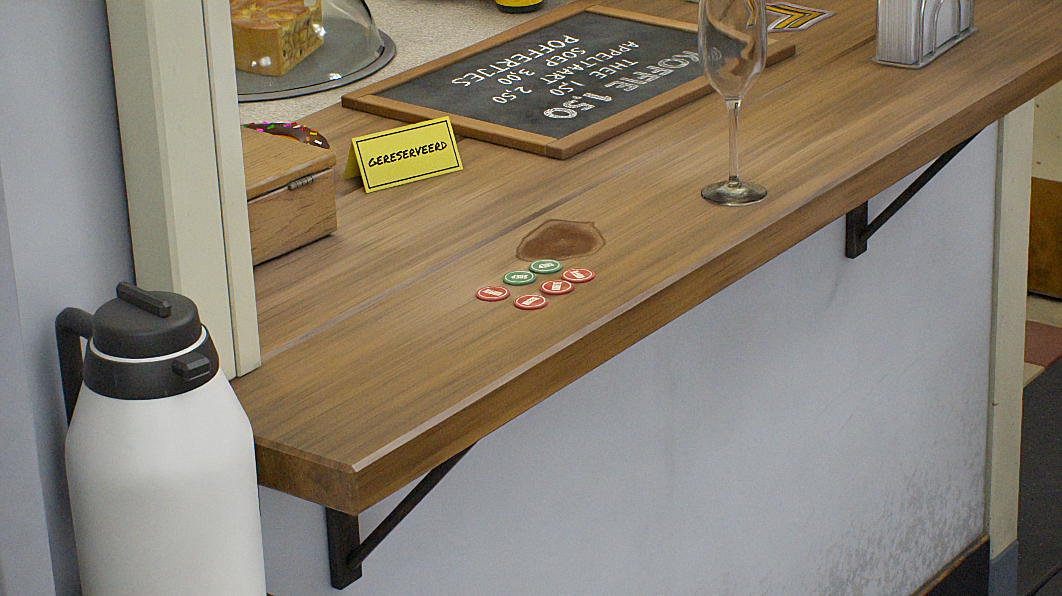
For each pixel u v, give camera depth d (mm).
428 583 2260
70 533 1874
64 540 1871
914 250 2910
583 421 2413
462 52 2607
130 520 1712
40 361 1813
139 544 1719
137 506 1707
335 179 2309
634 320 2031
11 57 1731
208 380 1719
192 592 1738
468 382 1895
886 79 2514
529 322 1994
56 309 1815
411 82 2534
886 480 2974
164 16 1771
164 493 1704
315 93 2604
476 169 2320
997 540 3246
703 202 2221
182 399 1704
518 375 1913
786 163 2304
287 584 2096
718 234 2150
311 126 2448
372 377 1910
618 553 2515
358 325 2001
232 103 1846
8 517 1632
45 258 1796
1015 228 3094
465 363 1927
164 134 1797
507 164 2329
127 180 1832
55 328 1805
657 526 2566
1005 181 3045
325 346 1966
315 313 2026
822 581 2893
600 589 2502
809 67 2558
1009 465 3228
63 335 1800
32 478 1642
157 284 1851
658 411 2522
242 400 1881
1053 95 4152
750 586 2754
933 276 2964
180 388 1701
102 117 1813
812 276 2724
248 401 1879
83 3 1775
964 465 3145
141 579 1730
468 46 2625
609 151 2351
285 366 1934
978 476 3186
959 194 2975
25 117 1753
